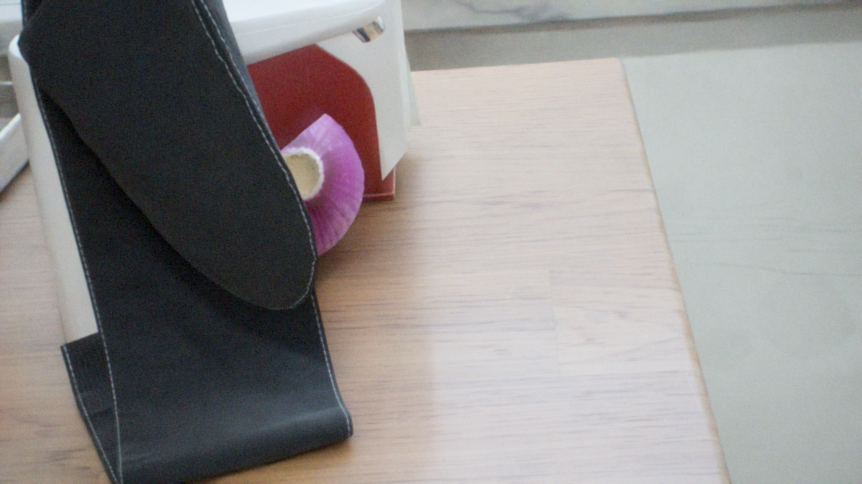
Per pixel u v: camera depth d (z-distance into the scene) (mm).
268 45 601
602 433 573
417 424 587
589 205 740
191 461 563
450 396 602
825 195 1102
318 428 572
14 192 806
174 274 620
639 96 1076
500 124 835
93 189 603
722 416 1183
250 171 566
